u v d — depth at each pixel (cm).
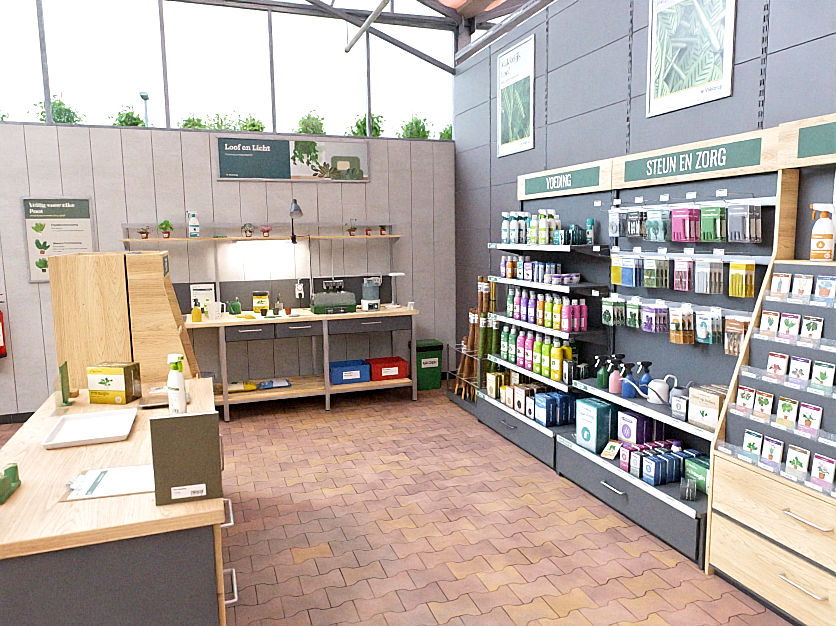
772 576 255.2
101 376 260.9
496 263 577.7
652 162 359.6
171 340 305.4
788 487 245.8
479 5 608.9
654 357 372.4
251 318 538.9
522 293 473.7
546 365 433.8
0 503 163.9
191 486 163.9
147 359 302.6
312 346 618.9
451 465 430.3
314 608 267.6
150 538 155.5
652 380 349.2
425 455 450.4
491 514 354.6
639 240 379.2
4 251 525.4
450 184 658.5
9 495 168.6
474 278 626.3
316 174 607.8
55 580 149.0
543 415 419.2
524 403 444.3
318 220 614.6
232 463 439.8
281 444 478.4
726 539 277.2
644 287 377.3
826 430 241.8
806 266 265.1
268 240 583.8
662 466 319.2
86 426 230.0
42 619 149.0
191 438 162.4
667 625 252.8
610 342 408.9
